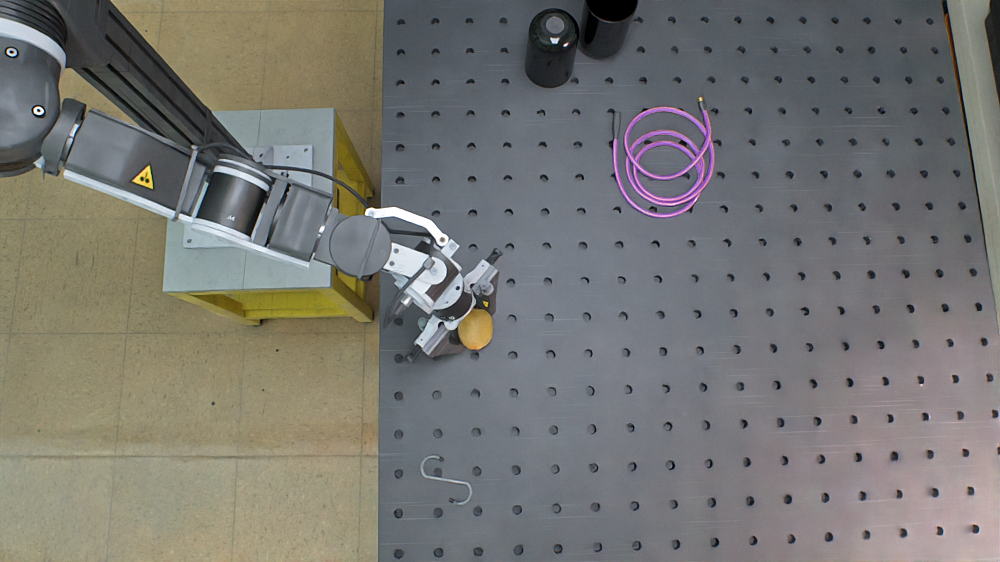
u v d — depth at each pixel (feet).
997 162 4.353
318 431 5.536
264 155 4.161
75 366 5.585
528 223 3.224
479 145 3.295
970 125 4.515
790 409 3.083
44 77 1.934
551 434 3.035
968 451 3.069
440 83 3.353
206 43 6.188
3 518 5.332
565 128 3.323
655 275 3.190
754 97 3.383
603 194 3.262
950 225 3.278
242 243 2.257
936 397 3.111
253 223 2.299
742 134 3.342
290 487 5.444
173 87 2.941
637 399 3.075
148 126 3.034
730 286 3.189
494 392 3.065
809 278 3.207
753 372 3.112
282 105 6.085
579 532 2.956
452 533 2.941
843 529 2.985
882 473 3.037
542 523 2.959
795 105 3.381
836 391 3.105
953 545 2.982
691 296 3.175
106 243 5.796
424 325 2.794
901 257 3.239
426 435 3.020
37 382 5.550
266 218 2.298
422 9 3.431
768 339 3.144
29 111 1.887
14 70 1.882
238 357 5.636
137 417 5.518
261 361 5.635
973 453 3.064
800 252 3.231
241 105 6.076
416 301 2.497
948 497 3.023
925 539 2.984
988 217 4.356
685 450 3.036
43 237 5.792
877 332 3.164
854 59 3.441
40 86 1.918
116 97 2.767
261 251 2.286
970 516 3.008
